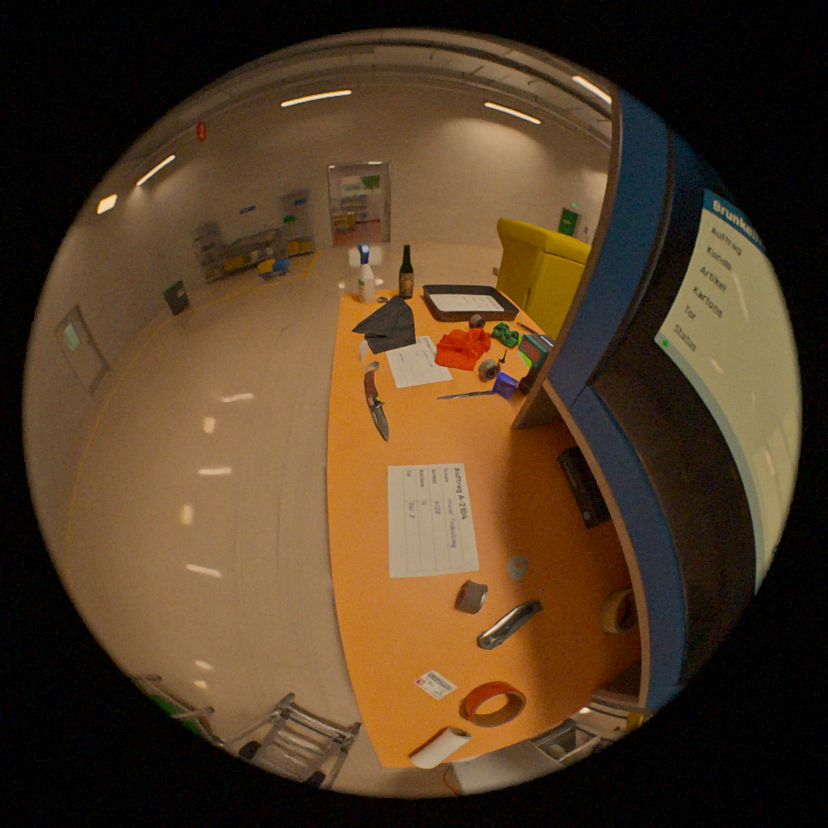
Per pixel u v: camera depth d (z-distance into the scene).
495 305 0.912
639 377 0.418
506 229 1.319
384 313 0.827
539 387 0.407
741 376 0.075
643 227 0.115
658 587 0.121
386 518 0.391
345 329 0.759
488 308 0.886
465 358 0.662
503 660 0.221
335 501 0.405
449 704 0.168
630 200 0.109
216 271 4.414
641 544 0.174
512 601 0.293
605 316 0.226
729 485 0.097
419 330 0.760
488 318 0.815
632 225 0.128
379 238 6.043
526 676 0.190
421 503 0.410
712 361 0.124
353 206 9.000
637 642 0.159
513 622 0.257
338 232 7.414
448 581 0.323
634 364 0.400
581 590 0.285
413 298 0.923
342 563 0.335
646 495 0.182
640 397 0.371
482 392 0.586
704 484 0.149
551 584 0.304
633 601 0.220
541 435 0.510
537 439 0.503
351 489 0.422
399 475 0.444
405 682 0.202
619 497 0.227
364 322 0.783
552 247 1.002
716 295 0.087
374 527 0.380
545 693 0.152
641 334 0.324
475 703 0.147
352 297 0.928
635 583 0.163
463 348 0.658
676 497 0.203
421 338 0.729
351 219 7.297
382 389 0.584
